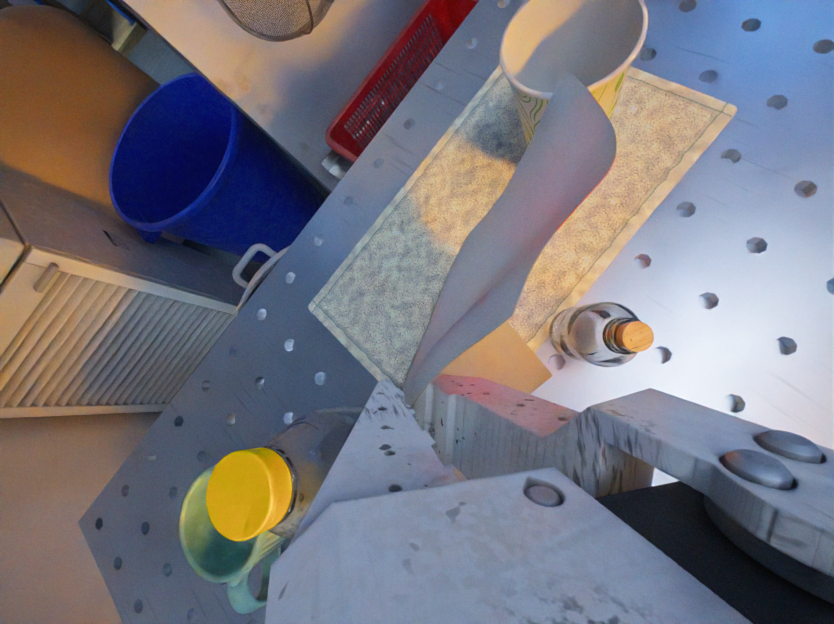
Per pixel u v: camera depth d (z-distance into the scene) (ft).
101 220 3.039
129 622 1.229
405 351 1.078
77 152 3.561
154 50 6.209
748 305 0.842
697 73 0.974
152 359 3.195
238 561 1.038
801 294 0.815
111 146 3.819
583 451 0.186
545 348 0.967
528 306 0.988
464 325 0.280
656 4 1.045
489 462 0.260
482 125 1.136
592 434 0.181
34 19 3.491
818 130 0.862
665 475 0.833
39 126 3.293
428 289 1.091
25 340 2.417
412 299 1.102
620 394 0.891
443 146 1.167
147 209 3.395
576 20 0.788
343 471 0.179
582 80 0.910
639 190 0.952
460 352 0.236
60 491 2.557
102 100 3.790
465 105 1.185
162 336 3.118
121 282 2.589
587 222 0.979
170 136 3.555
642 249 0.936
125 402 3.285
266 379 1.235
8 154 3.161
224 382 1.290
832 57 0.881
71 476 2.686
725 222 0.888
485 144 1.120
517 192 0.803
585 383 0.921
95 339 2.736
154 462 1.324
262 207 3.307
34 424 2.816
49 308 2.401
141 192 3.425
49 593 2.091
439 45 2.588
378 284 1.149
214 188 2.804
